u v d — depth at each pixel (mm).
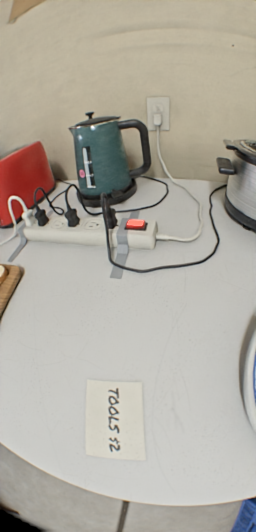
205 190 527
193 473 98
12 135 542
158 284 297
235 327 237
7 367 180
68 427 138
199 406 165
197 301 272
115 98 461
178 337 233
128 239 339
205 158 579
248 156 290
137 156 606
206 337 231
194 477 94
